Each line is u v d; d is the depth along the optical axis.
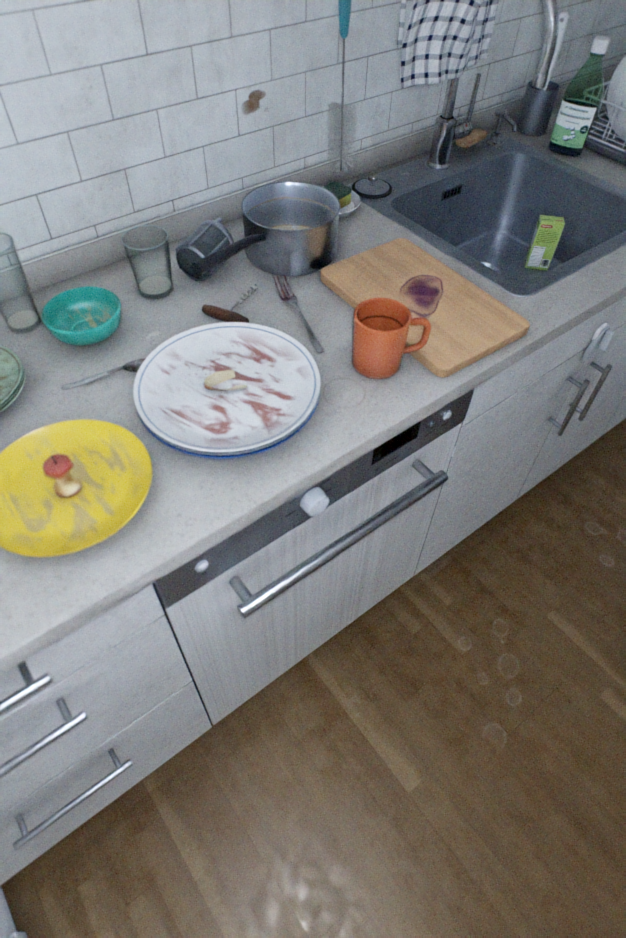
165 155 0.997
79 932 1.161
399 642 1.548
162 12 0.859
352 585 1.245
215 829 1.274
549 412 1.333
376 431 0.810
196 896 1.200
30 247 0.955
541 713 1.440
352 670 1.499
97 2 0.803
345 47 1.077
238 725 1.410
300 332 0.943
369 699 1.454
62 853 1.242
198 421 0.791
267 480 0.753
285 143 1.127
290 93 1.067
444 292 0.989
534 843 1.269
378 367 0.852
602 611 1.614
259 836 1.268
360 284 0.999
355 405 0.841
